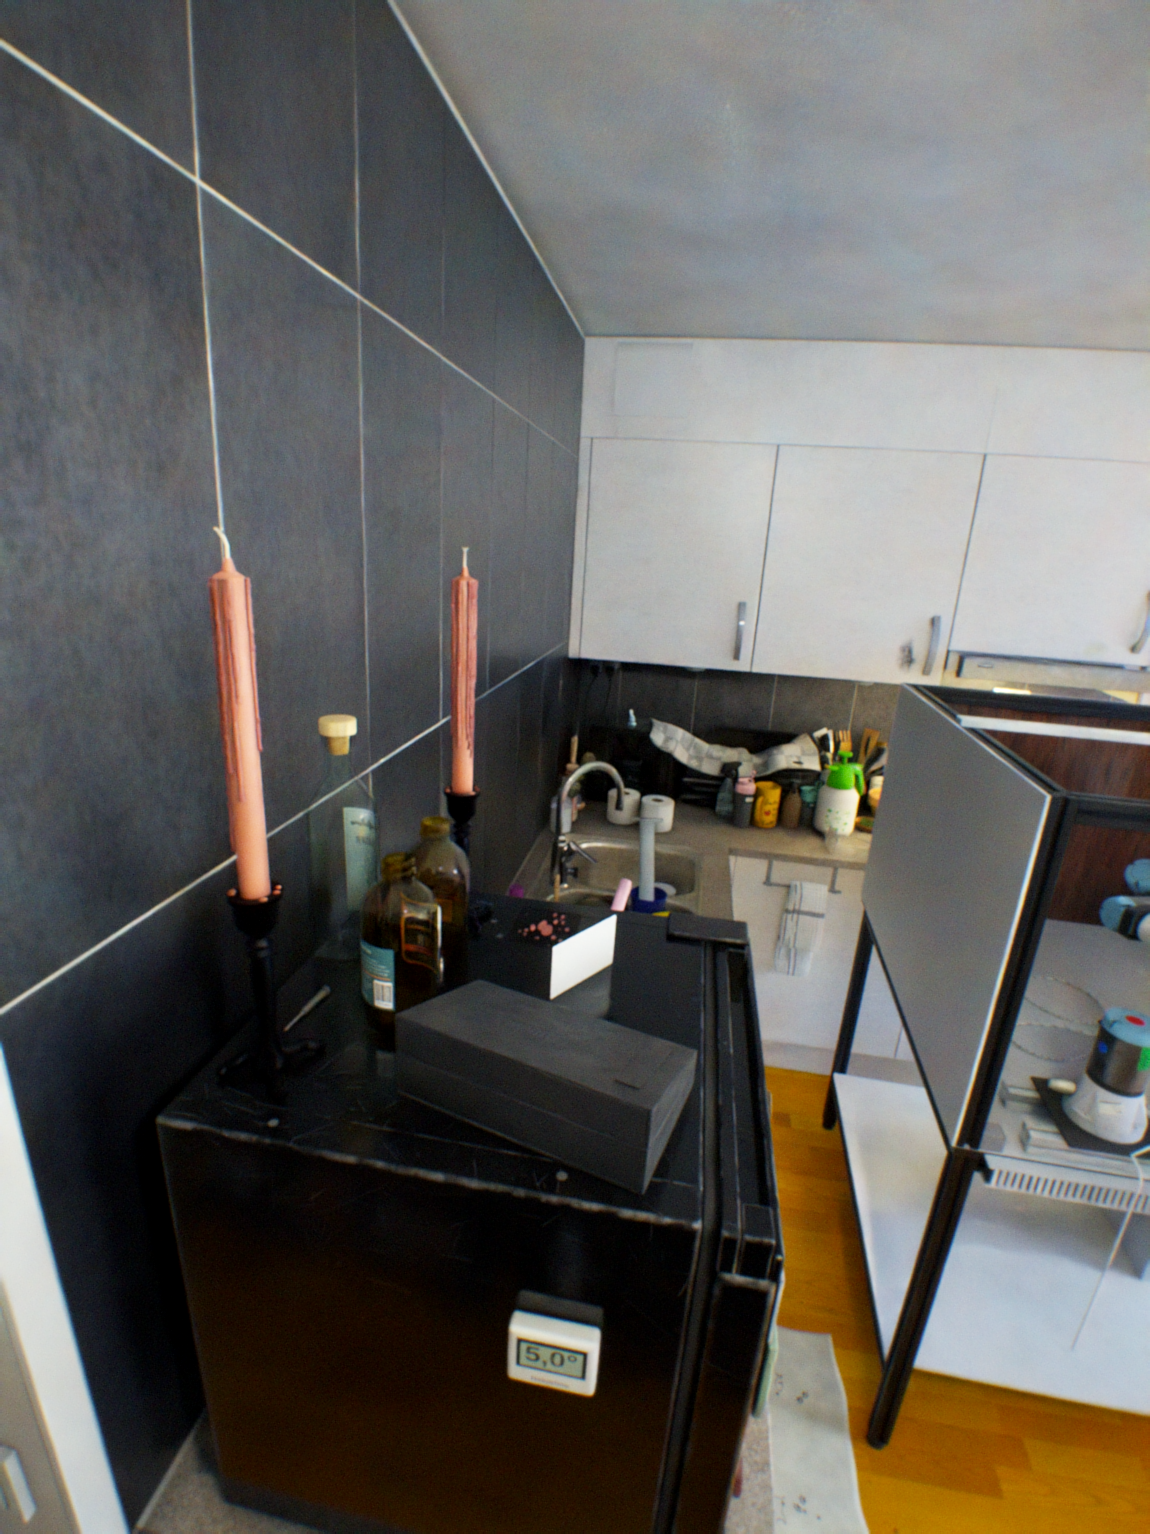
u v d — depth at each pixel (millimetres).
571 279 1810
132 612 576
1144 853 2021
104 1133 599
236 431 678
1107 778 1987
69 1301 574
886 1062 2638
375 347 931
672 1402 535
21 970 506
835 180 1246
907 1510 1428
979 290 1701
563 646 2505
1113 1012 1251
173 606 622
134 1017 624
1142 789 1976
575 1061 534
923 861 1640
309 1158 525
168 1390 713
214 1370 624
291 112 699
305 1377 603
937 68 932
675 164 1228
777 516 2361
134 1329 655
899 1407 1486
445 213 1105
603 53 950
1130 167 1122
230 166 624
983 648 2364
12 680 477
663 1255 492
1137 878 1333
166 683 624
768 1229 482
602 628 2566
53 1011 537
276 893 557
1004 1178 1237
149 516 583
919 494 2268
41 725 504
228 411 664
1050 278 1595
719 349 2253
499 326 1432
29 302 456
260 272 685
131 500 562
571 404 2213
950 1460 1515
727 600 2464
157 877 637
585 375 2342
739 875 2464
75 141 472
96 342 512
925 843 1641
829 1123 2438
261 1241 561
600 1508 586
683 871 2345
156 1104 662
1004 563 2281
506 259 1429
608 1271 505
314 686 874
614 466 2405
